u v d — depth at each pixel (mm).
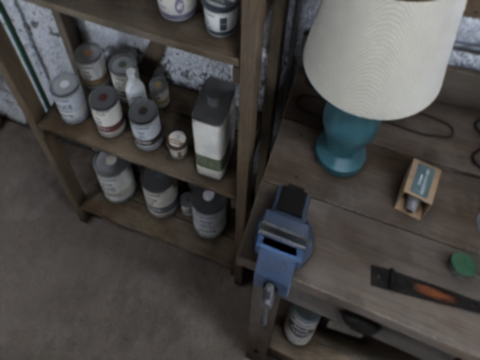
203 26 992
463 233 989
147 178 1778
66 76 1463
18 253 1965
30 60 1904
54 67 1871
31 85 1448
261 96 1491
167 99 1547
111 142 1469
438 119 1168
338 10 743
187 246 1815
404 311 893
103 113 1391
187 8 985
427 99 800
